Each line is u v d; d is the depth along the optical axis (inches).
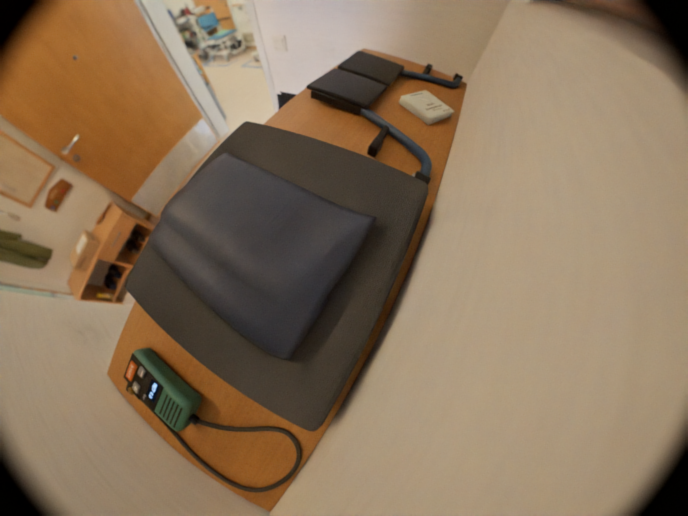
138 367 7.78
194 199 9.24
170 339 10.02
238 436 8.50
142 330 10.02
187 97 45.46
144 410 8.30
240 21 81.71
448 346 4.22
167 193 58.19
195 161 63.27
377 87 15.66
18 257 16.22
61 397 4.39
